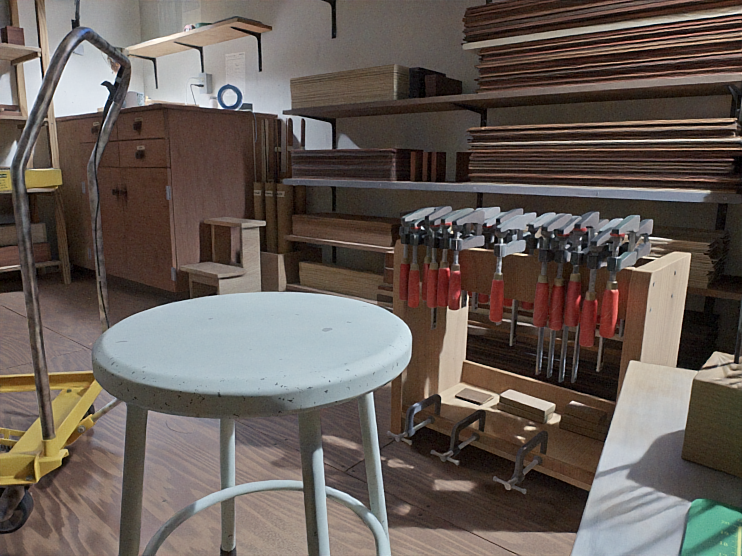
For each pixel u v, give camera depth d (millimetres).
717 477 325
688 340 1481
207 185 2512
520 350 1501
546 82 1620
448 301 1100
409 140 2288
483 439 1136
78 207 2978
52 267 3254
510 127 1714
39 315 890
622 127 1509
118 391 497
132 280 2698
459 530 972
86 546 919
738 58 1311
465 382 1462
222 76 3009
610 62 1501
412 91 1963
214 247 2490
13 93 2966
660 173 1466
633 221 901
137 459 582
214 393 463
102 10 3268
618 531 276
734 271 1616
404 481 1124
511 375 1363
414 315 1264
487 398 1345
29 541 928
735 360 361
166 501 1048
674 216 1697
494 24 1698
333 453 1233
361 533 963
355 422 1383
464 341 1452
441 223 1084
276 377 479
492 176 1787
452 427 1187
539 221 1108
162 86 3401
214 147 2513
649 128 1463
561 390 1277
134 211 2581
